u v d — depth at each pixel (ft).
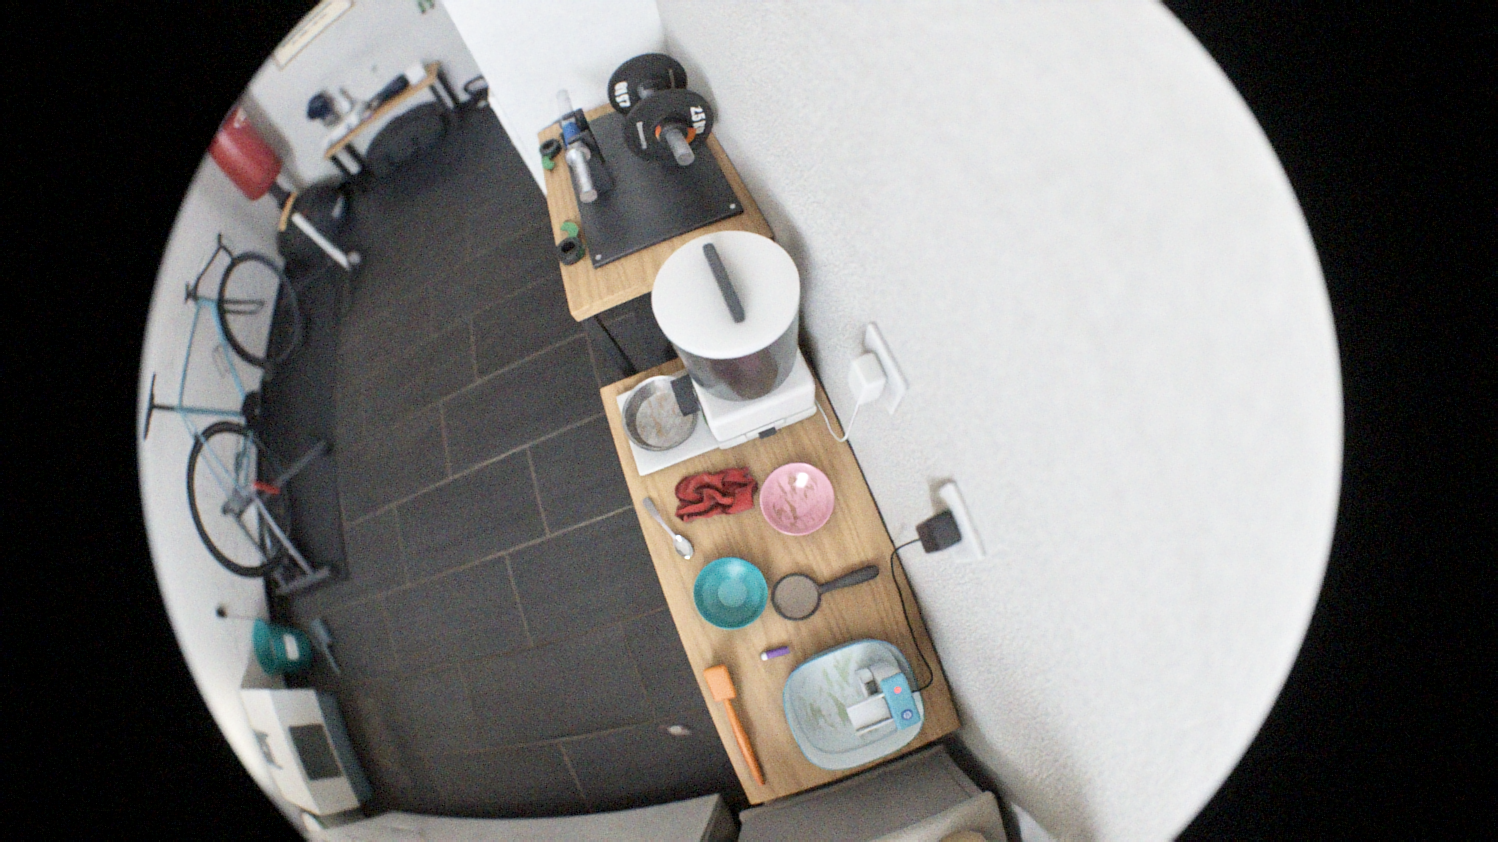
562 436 4.959
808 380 2.573
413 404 5.333
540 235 5.862
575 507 4.719
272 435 5.612
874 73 0.920
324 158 5.713
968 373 1.188
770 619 2.694
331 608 4.642
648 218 2.769
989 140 0.698
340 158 6.675
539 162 3.707
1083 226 0.584
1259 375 0.333
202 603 3.045
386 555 4.780
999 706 1.679
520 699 4.172
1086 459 0.798
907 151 0.987
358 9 3.787
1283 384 0.290
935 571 2.106
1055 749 1.168
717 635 2.696
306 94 4.707
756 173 2.456
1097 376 0.693
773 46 1.355
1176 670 0.569
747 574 2.728
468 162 6.708
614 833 2.928
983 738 2.022
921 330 1.373
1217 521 0.461
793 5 1.049
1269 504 0.341
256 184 4.583
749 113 2.035
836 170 1.441
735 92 2.072
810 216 1.925
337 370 5.738
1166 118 0.319
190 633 2.454
